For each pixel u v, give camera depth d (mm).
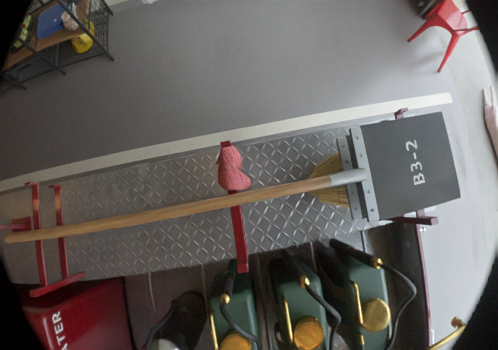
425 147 690
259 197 649
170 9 2309
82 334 785
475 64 2236
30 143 2128
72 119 2157
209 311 806
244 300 796
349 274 808
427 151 688
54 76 2224
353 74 2204
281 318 805
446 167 681
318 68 2212
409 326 1072
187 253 864
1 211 882
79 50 2108
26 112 2174
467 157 2092
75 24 1719
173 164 909
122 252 864
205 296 996
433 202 667
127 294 1153
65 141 2128
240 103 2167
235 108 2161
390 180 676
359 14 2297
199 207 644
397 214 663
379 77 2201
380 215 663
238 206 675
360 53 2235
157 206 887
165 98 2177
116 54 2245
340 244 996
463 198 2038
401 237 1101
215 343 731
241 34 2262
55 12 1748
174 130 2135
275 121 2143
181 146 2115
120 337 1026
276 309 837
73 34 1781
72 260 859
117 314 1049
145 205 888
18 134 2143
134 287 1159
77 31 1784
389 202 668
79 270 854
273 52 2235
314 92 2179
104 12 2210
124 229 876
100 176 903
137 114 2158
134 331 1127
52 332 637
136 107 2167
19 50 1778
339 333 857
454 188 672
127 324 1112
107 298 1001
